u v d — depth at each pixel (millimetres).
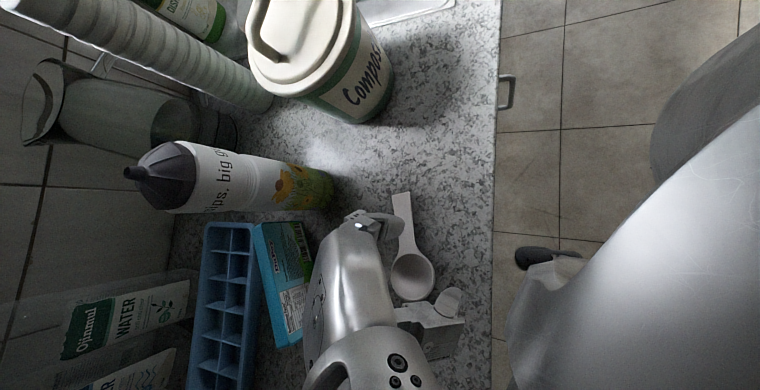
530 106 1055
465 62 331
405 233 321
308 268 381
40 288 402
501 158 1078
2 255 376
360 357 106
